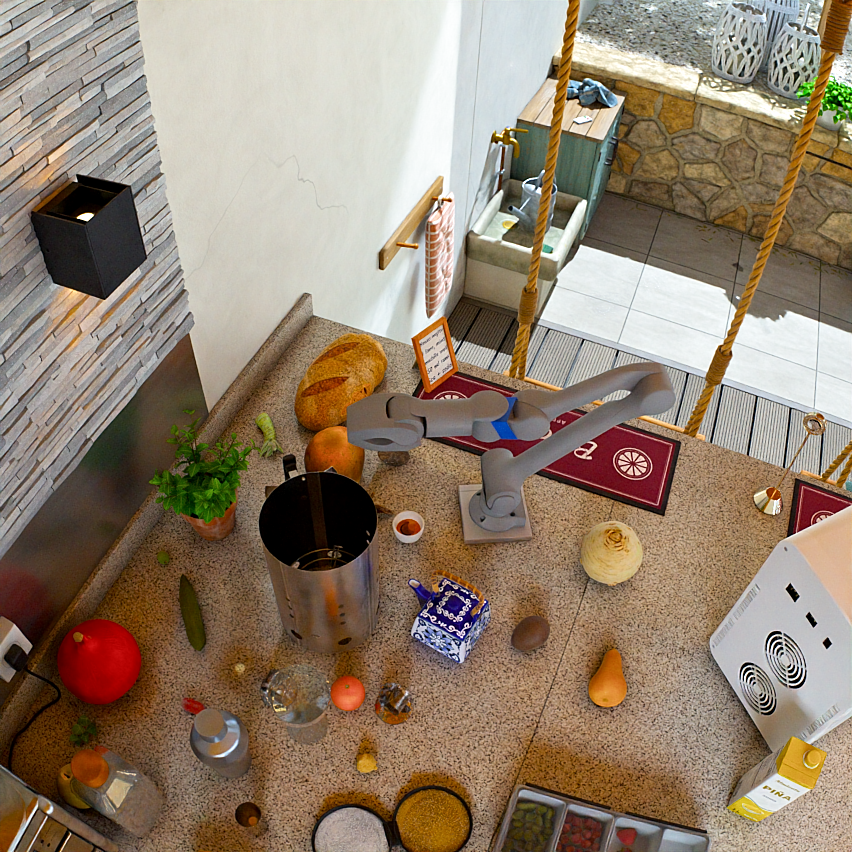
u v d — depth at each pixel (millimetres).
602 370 3221
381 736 1303
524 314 1968
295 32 1461
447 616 1353
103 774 1003
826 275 3755
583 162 3405
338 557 1537
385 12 1801
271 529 1319
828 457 2955
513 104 3257
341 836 1173
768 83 3682
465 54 2461
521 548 1565
